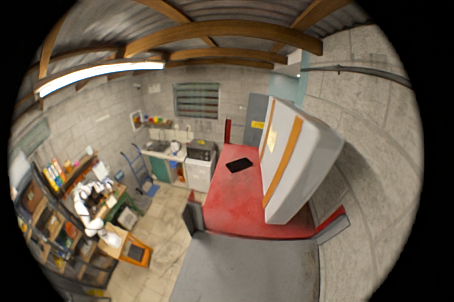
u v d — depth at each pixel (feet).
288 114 1.053
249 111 5.784
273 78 4.934
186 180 8.143
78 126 2.946
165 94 6.672
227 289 0.644
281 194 1.007
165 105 7.121
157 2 0.435
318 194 1.244
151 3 0.417
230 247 1.016
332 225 0.734
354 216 0.516
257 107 5.555
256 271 0.780
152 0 0.369
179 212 7.150
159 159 7.497
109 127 4.926
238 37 2.017
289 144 0.946
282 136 1.203
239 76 5.322
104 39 0.798
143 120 7.697
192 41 2.301
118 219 4.563
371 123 0.422
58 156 1.998
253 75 5.123
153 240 5.346
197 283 0.689
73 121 2.599
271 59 2.583
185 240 5.664
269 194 1.280
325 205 1.033
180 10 0.763
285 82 4.861
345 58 0.512
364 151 0.538
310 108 1.657
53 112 1.365
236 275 0.764
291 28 0.864
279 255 0.886
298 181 0.787
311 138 0.614
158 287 3.124
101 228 2.277
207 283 0.696
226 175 1.897
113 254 2.314
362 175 0.541
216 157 8.632
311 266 0.669
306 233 1.032
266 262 0.846
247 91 5.695
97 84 3.294
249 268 0.815
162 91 6.578
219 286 0.672
